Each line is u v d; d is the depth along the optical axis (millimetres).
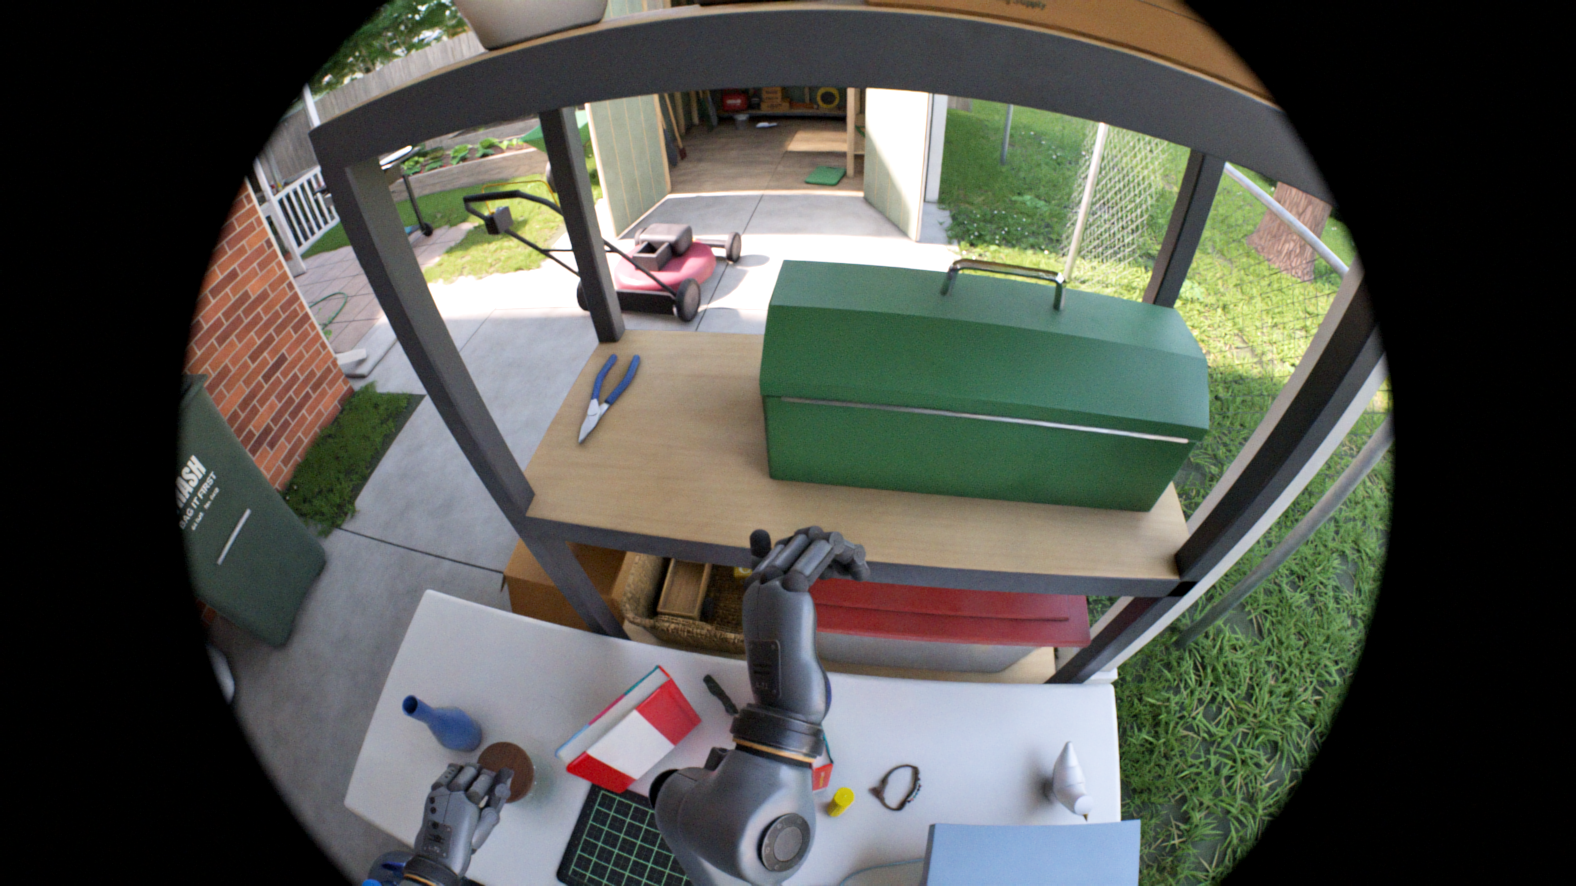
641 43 210
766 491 599
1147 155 5087
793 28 199
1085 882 442
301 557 1567
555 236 3484
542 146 3860
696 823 299
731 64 217
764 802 291
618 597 1197
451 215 4138
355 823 1077
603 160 2909
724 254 3084
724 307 2697
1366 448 706
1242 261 3177
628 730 548
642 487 608
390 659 1479
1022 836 497
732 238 2870
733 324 2594
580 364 2454
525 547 1315
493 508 1909
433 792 430
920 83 211
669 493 601
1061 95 199
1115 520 549
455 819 413
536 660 781
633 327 2626
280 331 1869
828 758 506
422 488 1985
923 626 704
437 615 827
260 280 1675
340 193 280
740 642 831
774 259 3014
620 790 633
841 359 492
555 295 2908
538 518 584
